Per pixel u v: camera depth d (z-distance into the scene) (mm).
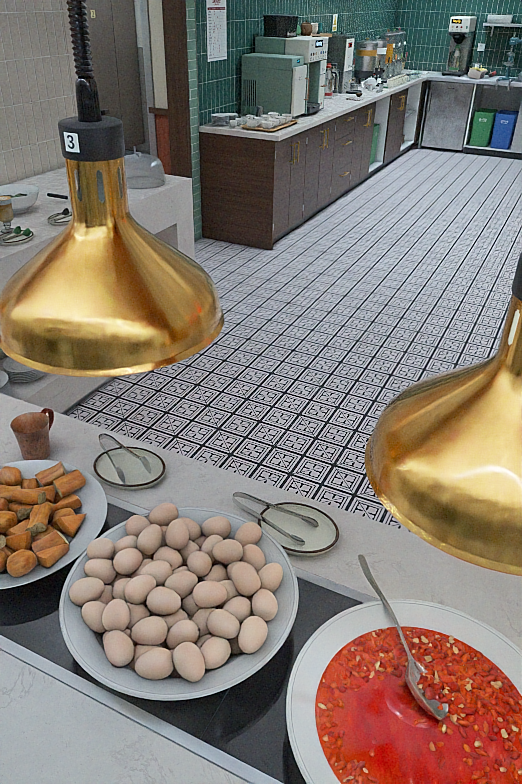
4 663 1038
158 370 3590
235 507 1359
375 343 3916
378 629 1038
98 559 1101
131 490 1398
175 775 896
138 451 1498
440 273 4905
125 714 968
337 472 2867
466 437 621
